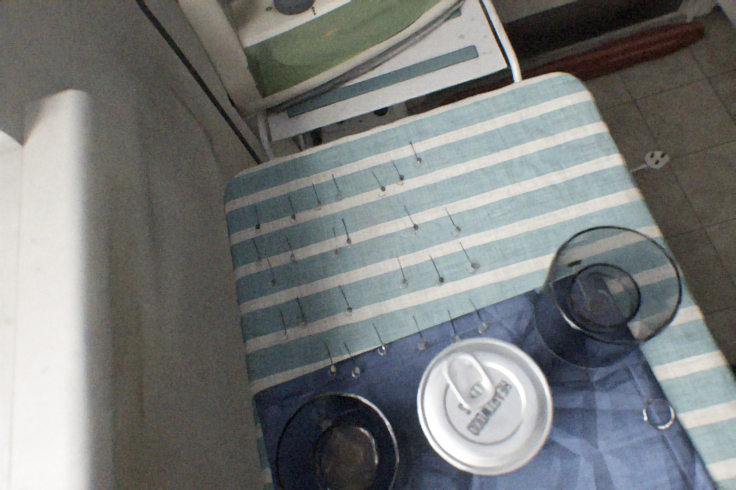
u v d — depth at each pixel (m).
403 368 0.439
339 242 0.495
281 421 0.441
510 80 1.489
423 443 0.415
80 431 0.259
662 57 1.514
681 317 0.416
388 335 0.455
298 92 0.566
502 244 0.465
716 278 1.272
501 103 0.516
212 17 0.487
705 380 0.397
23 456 0.257
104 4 0.503
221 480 0.459
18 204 0.316
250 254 0.509
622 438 0.391
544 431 0.301
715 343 0.409
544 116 0.502
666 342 0.411
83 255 0.299
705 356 0.403
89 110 0.344
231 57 0.518
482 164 0.496
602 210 0.459
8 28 0.352
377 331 0.454
